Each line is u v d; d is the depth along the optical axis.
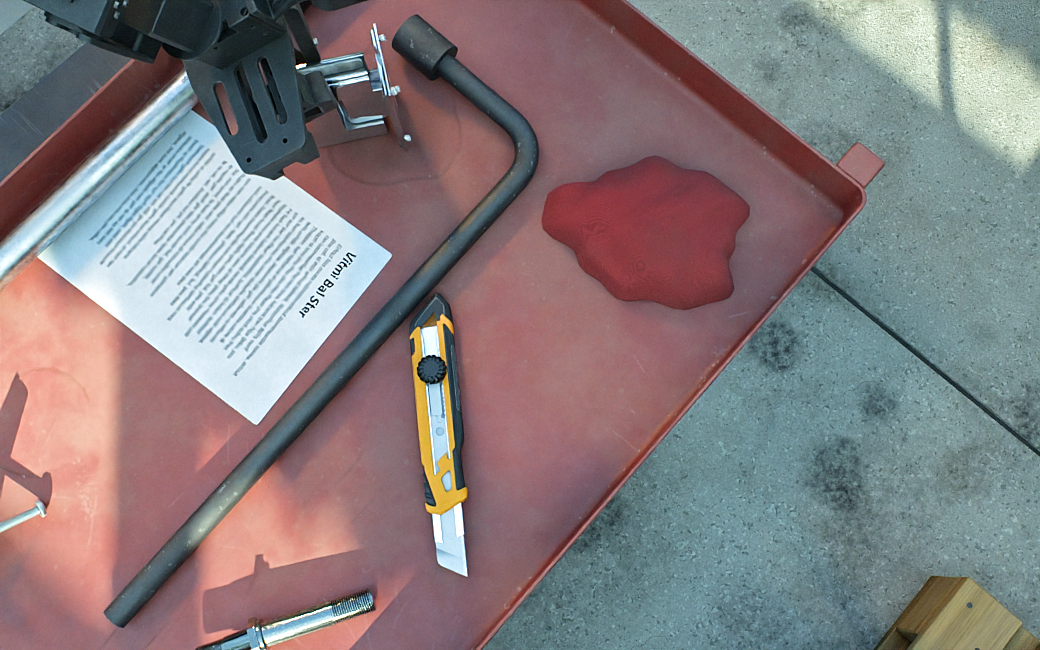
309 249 0.710
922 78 1.669
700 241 0.681
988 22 1.692
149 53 0.517
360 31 0.748
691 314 0.699
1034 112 1.655
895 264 1.599
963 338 1.572
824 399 1.552
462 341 0.696
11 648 0.652
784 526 1.509
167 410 0.686
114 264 0.709
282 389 0.688
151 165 0.725
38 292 0.705
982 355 1.566
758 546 1.503
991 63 1.675
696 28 1.691
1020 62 1.675
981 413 1.546
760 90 1.666
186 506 0.672
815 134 1.648
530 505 0.671
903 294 1.588
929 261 1.600
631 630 1.477
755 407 1.549
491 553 0.664
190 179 0.722
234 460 0.678
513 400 0.687
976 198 1.623
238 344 0.695
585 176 0.722
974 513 1.512
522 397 0.687
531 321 0.699
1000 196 1.623
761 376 1.560
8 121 1.390
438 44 0.712
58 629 0.655
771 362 1.565
